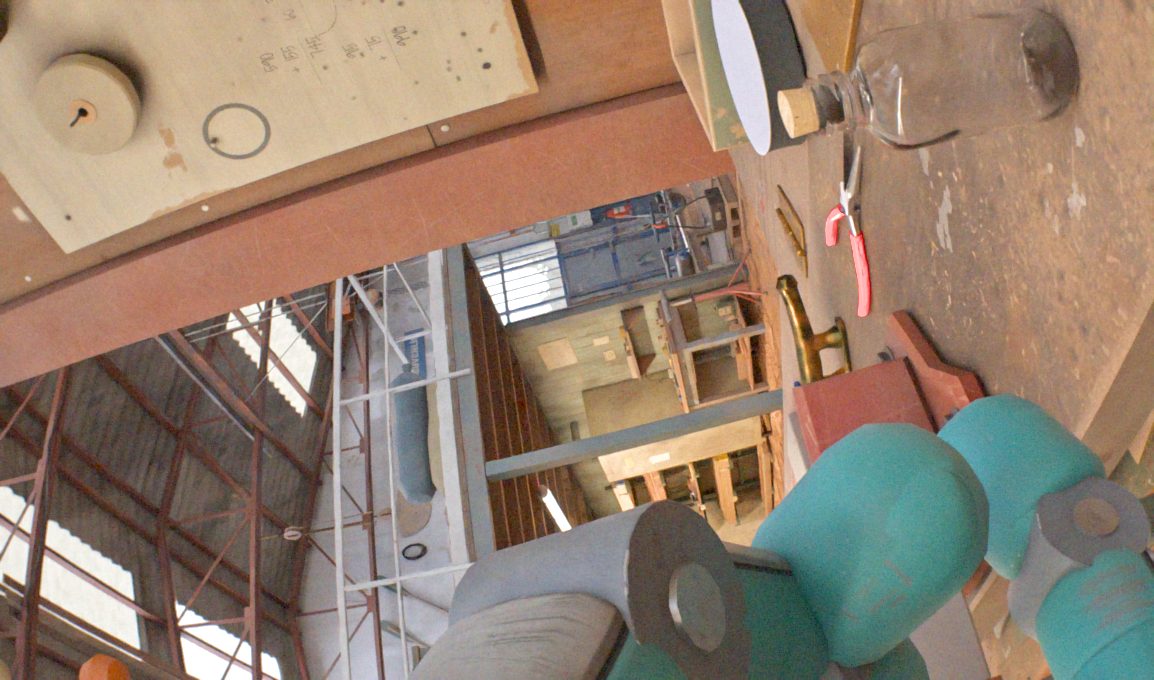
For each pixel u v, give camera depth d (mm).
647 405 8306
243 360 11245
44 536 4972
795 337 696
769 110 598
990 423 103
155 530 8804
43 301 1127
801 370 705
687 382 7726
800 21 566
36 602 4642
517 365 7961
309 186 1109
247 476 10977
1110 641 74
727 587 66
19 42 798
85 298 1138
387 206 1125
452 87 1005
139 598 7731
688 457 8777
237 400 8643
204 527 9781
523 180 1133
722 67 757
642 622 55
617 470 8734
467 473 5348
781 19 576
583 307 7584
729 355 8357
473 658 52
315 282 1212
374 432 13169
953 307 423
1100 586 79
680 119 1095
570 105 1087
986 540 76
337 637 11184
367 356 13728
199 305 1202
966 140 349
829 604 77
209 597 9373
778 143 635
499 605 58
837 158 577
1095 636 76
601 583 57
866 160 511
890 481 74
